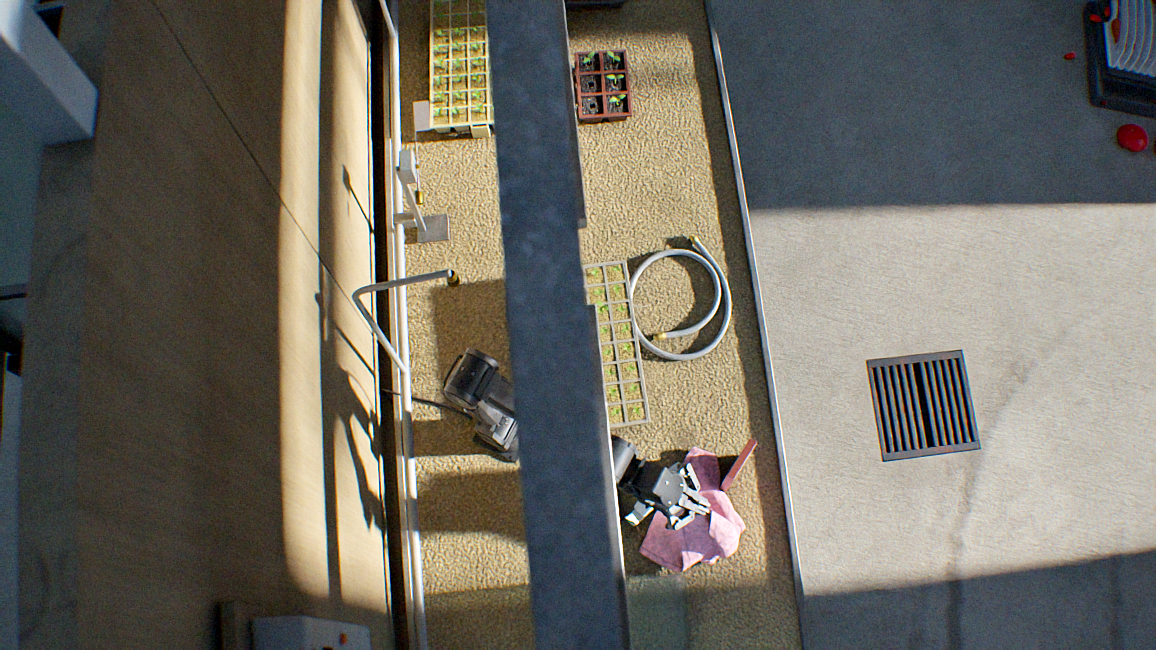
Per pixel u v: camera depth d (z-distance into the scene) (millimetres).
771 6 3340
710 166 2298
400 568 2165
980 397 2937
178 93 1091
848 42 3297
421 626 1942
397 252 2170
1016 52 3287
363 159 2202
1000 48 3291
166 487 969
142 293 957
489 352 2177
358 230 2085
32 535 766
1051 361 2965
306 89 1715
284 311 1476
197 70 1162
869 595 2776
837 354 2983
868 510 2847
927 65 3270
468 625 2012
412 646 1987
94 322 843
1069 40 3303
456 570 2045
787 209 3120
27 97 791
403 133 2335
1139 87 3180
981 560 2796
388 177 2288
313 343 1631
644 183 2288
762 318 2178
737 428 2122
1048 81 3253
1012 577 2779
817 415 2930
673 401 2141
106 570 810
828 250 3079
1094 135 3192
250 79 1381
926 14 3331
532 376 769
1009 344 2983
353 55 2168
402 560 2199
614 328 2137
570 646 711
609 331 2136
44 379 805
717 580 2031
